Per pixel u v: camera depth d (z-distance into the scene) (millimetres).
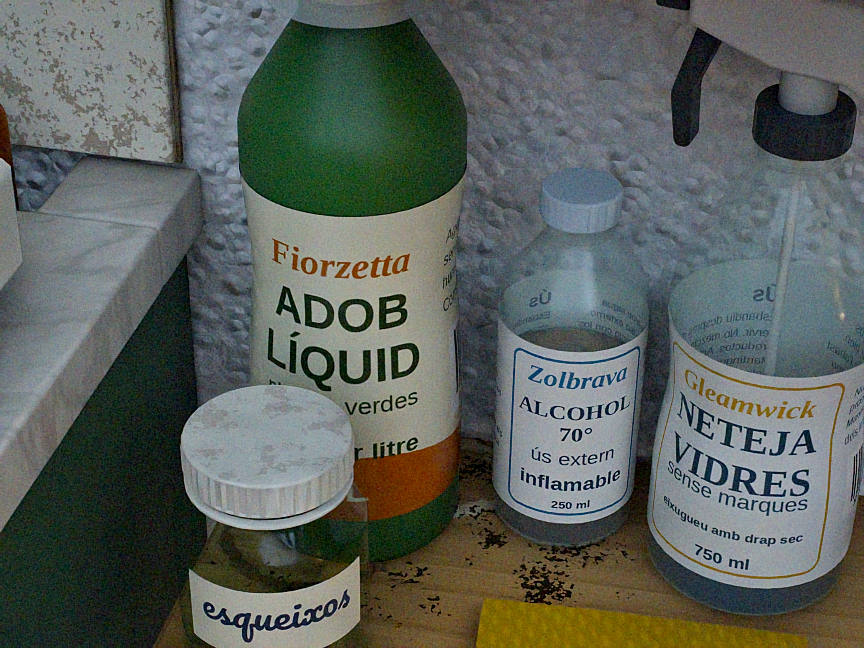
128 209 721
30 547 644
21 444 603
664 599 705
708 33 607
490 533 736
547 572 717
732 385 641
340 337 659
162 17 710
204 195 762
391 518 706
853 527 744
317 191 624
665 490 689
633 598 706
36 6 719
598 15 678
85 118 742
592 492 712
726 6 598
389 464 691
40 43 728
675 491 682
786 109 611
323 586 622
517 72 700
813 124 602
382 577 714
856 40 585
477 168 726
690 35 675
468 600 704
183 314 779
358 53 615
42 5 718
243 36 718
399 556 720
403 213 633
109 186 736
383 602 702
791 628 692
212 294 790
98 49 723
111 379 702
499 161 721
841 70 592
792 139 606
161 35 713
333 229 632
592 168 715
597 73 692
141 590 772
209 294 790
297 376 673
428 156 627
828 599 707
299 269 648
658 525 702
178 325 774
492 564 722
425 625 692
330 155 617
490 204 733
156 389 757
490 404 787
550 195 662
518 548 730
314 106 617
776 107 612
